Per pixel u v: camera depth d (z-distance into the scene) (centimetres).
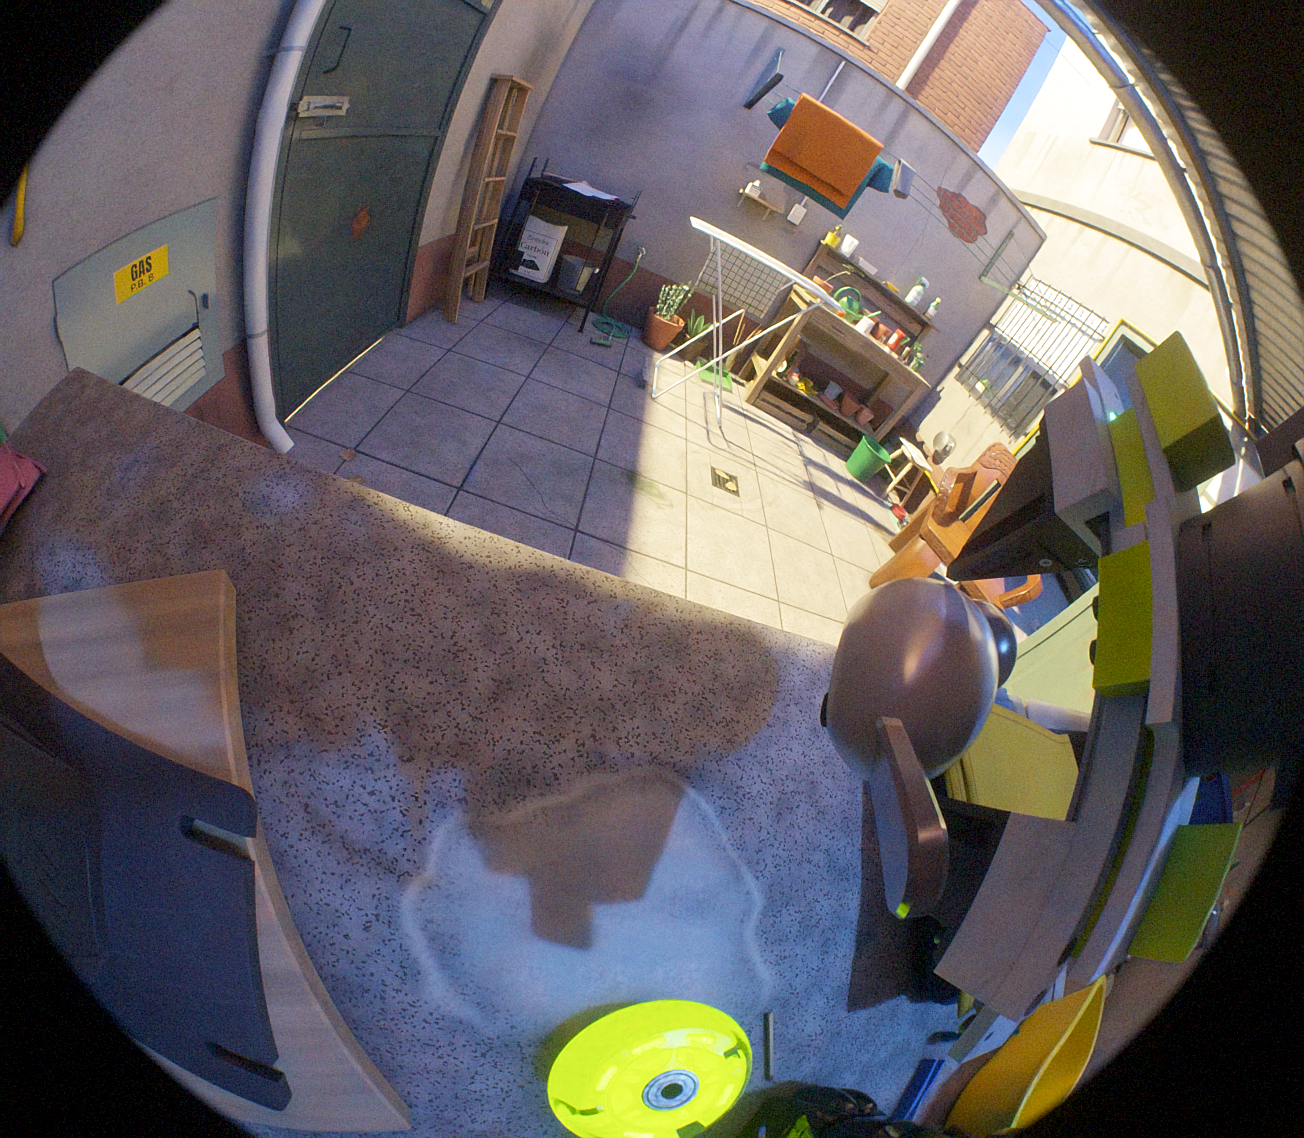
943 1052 7.3
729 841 15.9
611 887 13.0
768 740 20.1
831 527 213.4
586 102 169.5
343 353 138.3
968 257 199.6
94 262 19.6
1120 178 76.1
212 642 10.6
